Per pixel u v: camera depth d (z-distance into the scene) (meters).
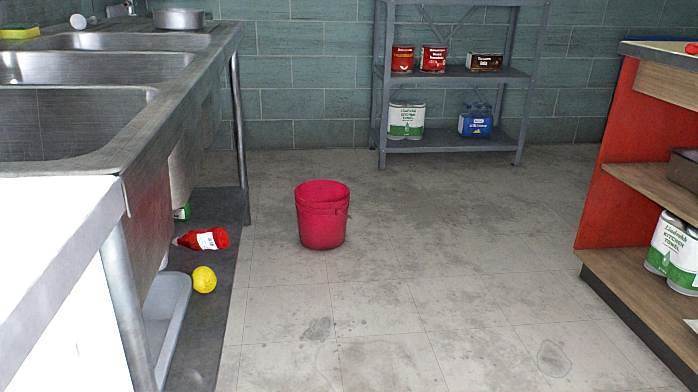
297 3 2.774
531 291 1.801
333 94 3.039
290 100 3.019
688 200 1.428
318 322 1.609
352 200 2.476
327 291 1.766
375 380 1.387
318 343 1.518
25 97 0.790
